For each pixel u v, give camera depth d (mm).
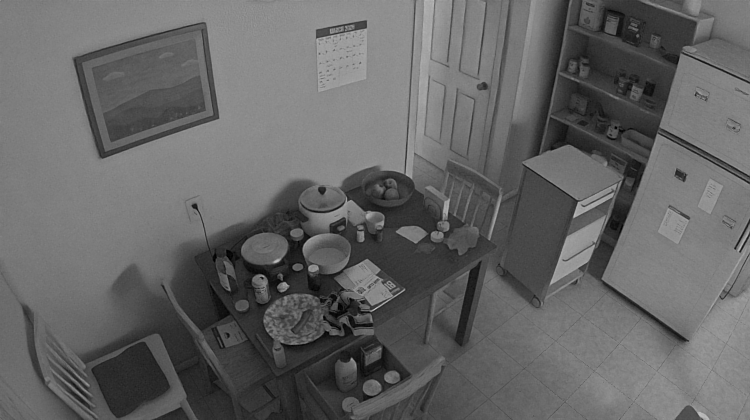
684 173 2313
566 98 3485
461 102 3696
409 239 2295
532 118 3529
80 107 1525
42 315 1784
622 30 3018
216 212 2162
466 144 3831
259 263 2012
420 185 4002
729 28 2392
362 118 2449
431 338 2746
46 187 1570
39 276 1702
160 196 1930
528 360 2614
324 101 2241
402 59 2413
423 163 4282
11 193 1479
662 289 2674
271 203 2349
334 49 2121
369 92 2389
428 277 2095
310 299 1948
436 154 4170
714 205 2216
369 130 2524
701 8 2491
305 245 2109
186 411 1935
